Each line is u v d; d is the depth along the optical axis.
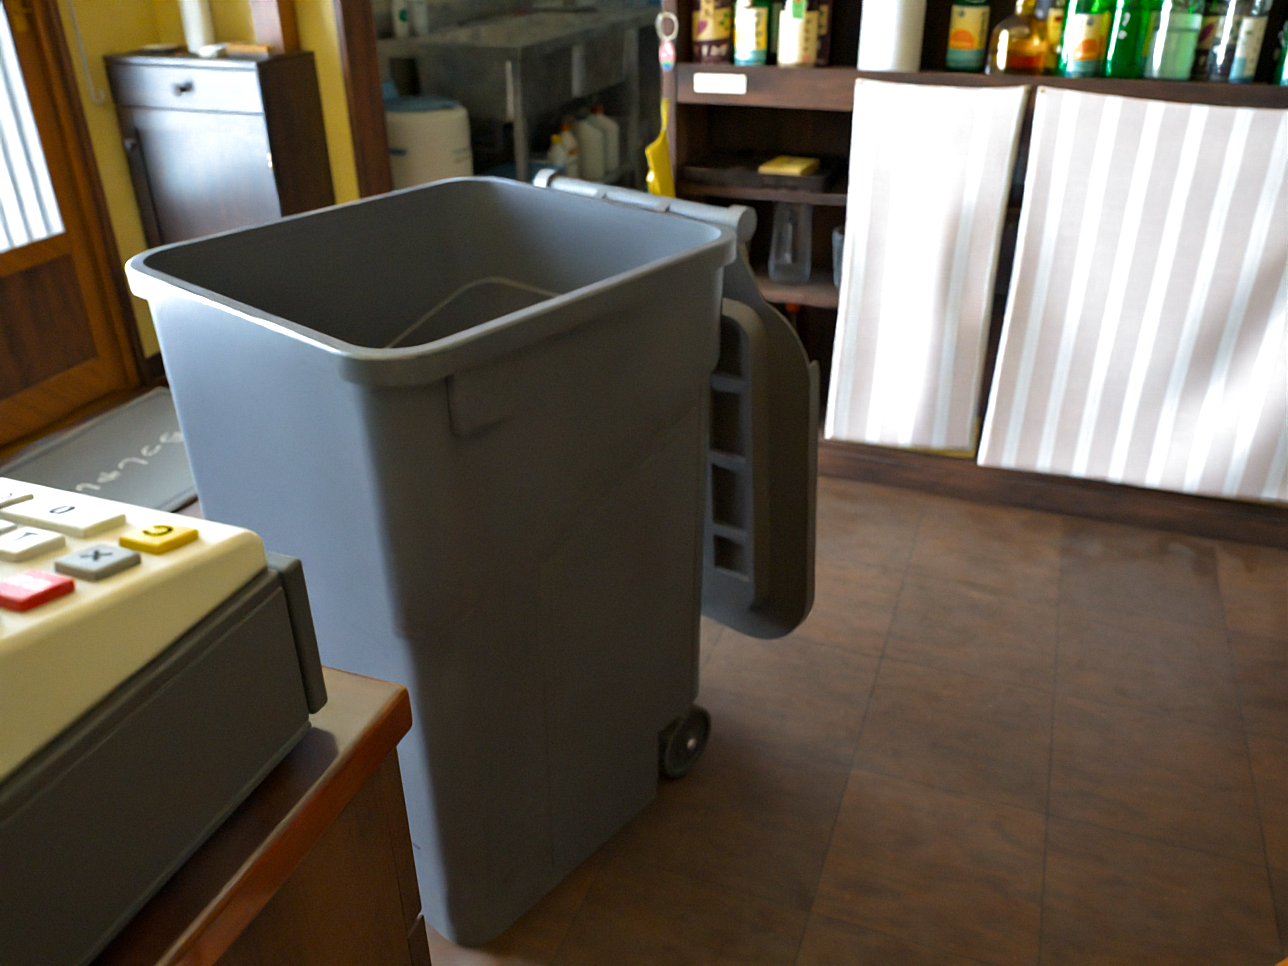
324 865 0.496
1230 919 1.472
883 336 2.393
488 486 1.147
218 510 1.379
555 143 4.335
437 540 1.122
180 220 2.969
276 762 0.473
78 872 0.374
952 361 2.344
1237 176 1.995
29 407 2.840
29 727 0.349
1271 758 1.744
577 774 1.481
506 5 4.758
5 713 0.340
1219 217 2.045
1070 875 1.541
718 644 2.027
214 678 0.425
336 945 0.518
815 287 2.474
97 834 0.379
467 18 4.388
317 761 0.486
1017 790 1.688
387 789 0.545
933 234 2.227
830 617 2.099
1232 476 2.238
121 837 0.391
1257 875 1.537
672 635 1.561
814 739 1.795
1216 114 1.967
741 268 1.481
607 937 1.457
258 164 2.783
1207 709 1.851
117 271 2.986
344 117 2.910
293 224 1.445
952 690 1.902
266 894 0.446
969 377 2.363
